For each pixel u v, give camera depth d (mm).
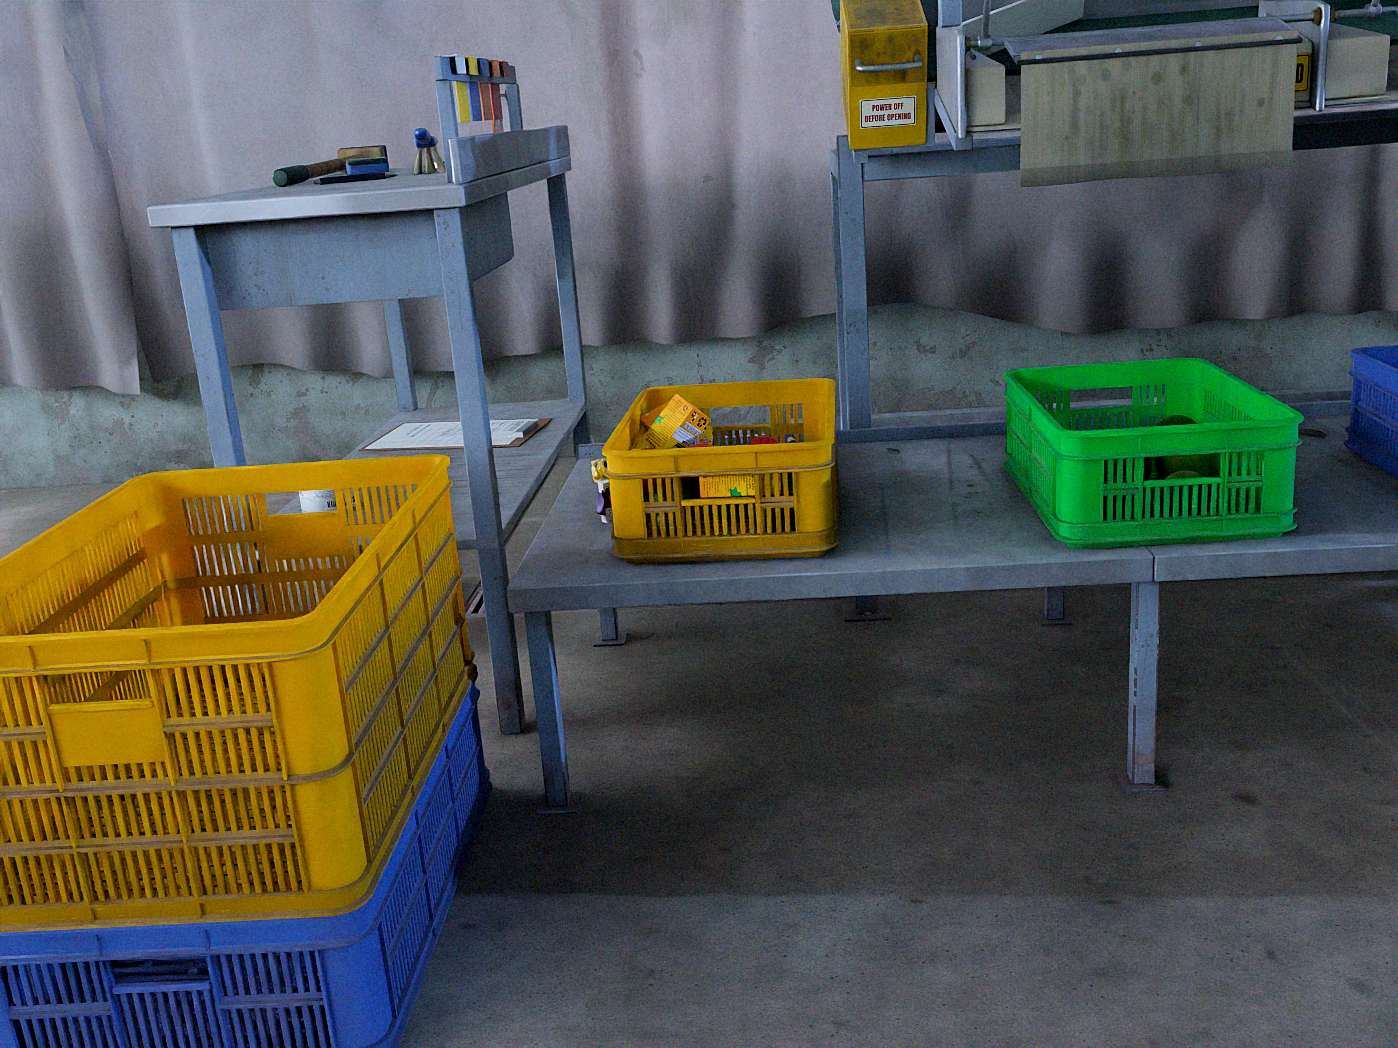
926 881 1617
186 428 3787
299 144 3415
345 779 1279
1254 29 1717
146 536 1786
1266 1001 1368
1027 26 2110
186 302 1910
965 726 2001
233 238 1931
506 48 3337
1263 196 3391
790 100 3346
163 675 1227
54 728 1246
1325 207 3392
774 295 3514
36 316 3599
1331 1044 1302
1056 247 3442
